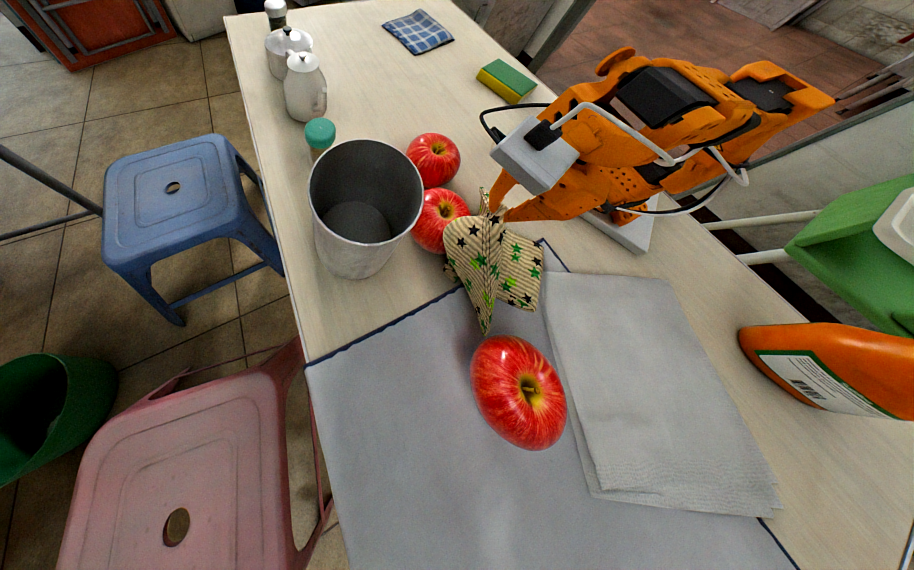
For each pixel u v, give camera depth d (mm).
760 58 2352
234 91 1452
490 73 566
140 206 618
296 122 470
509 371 240
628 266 382
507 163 168
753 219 888
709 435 280
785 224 984
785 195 968
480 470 251
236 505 387
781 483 268
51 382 727
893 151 781
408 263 352
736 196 1074
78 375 629
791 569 236
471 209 408
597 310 339
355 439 253
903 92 2271
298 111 449
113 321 834
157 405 437
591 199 203
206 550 363
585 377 297
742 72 231
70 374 609
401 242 367
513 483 248
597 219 403
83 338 804
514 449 261
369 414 264
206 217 619
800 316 368
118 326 829
